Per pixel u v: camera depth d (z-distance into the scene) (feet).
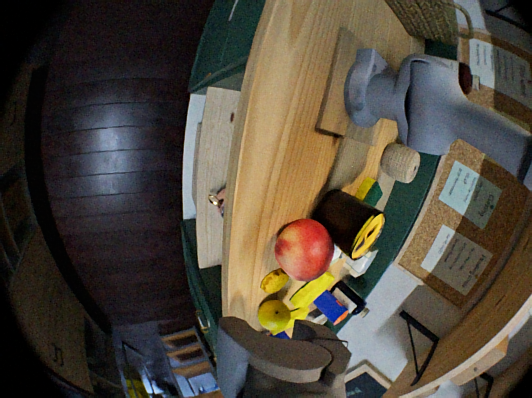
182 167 3.203
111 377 1.703
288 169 0.766
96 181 2.200
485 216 0.845
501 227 0.717
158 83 2.262
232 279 0.865
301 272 0.738
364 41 0.665
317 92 0.673
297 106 0.655
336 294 1.676
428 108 0.479
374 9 0.585
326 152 0.849
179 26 1.900
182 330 5.053
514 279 0.420
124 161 2.458
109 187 2.418
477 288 0.828
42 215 1.361
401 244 1.482
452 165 1.069
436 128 0.495
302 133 0.725
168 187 3.186
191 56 2.344
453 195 1.079
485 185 0.841
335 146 0.866
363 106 0.721
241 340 0.332
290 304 1.389
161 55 2.031
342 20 0.551
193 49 2.292
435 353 0.847
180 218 3.594
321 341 0.369
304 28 0.503
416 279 1.317
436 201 1.207
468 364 0.357
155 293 3.865
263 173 0.706
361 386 1.622
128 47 1.577
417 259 1.340
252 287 0.988
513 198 0.625
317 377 0.241
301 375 0.236
